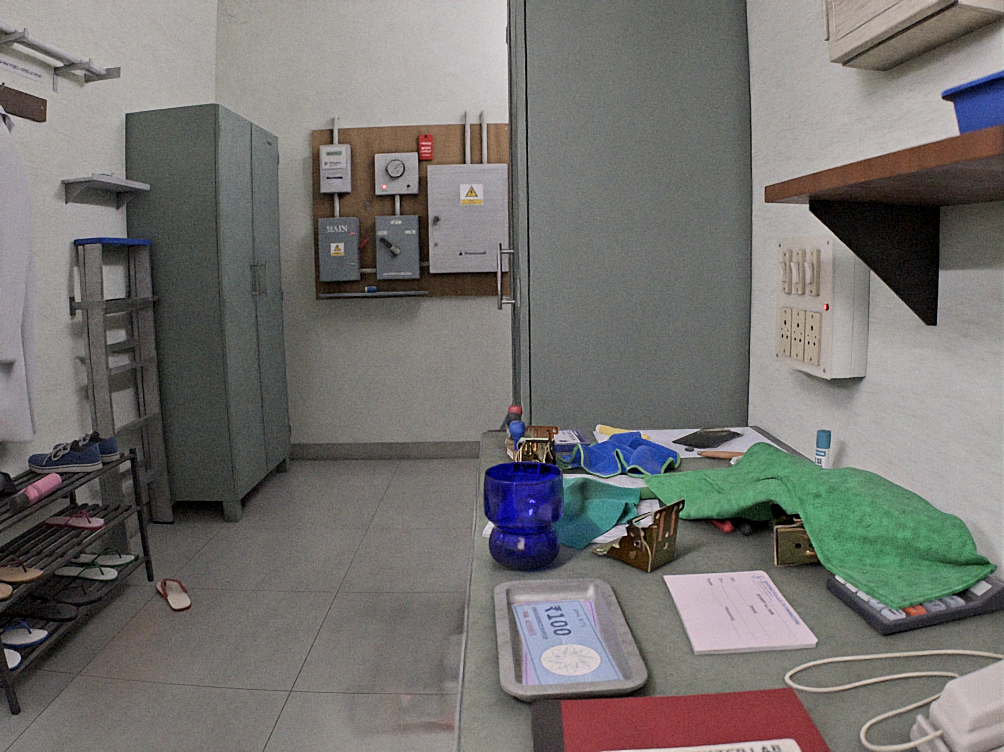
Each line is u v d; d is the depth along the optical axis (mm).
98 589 2060
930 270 753
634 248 1380
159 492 2915
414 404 3977
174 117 2704
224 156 2796
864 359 939
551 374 1416
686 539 809
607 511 871
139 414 2900
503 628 578
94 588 2061
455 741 456
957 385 727
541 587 662
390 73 3683
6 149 1766
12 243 1802
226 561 2568
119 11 2538
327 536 2844
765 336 1336
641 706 465
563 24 1307
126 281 2788
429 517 3072
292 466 3879
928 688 476
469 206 3688
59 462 2031
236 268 2979
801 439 1173
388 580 2435
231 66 3647
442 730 1594
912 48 720
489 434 1346
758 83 1292
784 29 1141
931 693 469
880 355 902
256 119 3701
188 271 2809
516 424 1153
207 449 2931
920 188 584
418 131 3720
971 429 700
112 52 2528
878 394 910
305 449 3993
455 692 1756
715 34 1315
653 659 554
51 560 1814
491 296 3892
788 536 707
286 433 3705
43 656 1795
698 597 651
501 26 3656
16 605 1866
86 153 2414
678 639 584
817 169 1068
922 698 464
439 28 3650
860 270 919
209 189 2758
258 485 3526
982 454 680
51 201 2204
